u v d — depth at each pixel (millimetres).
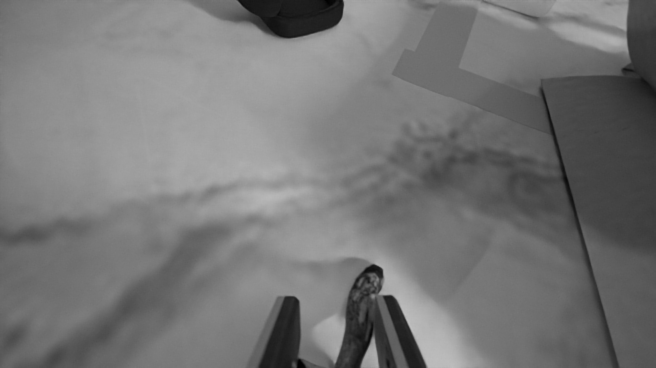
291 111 207
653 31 186
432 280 158
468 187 192
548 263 171
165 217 159
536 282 164
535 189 197
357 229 168
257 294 145
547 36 295
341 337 140
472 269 164
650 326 138
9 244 143
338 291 150
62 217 153
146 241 152
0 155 166
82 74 202
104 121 185
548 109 239
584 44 295
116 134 181
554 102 234
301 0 252
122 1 246
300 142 194
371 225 170
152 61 216
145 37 228
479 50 270
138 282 142
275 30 235
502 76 254
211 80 213
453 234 173
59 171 165
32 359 123
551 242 178
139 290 140
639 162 175
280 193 174
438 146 206
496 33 287
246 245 156
